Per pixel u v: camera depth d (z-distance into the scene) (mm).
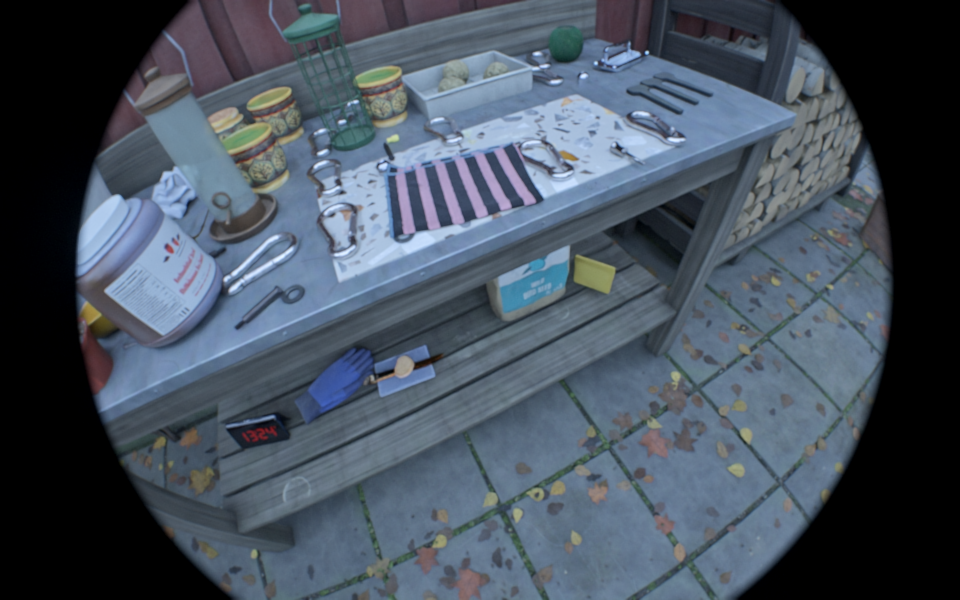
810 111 935
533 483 961
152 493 522
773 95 736
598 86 665
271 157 515
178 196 531
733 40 1134
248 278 402
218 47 597
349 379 930
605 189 444
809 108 928
